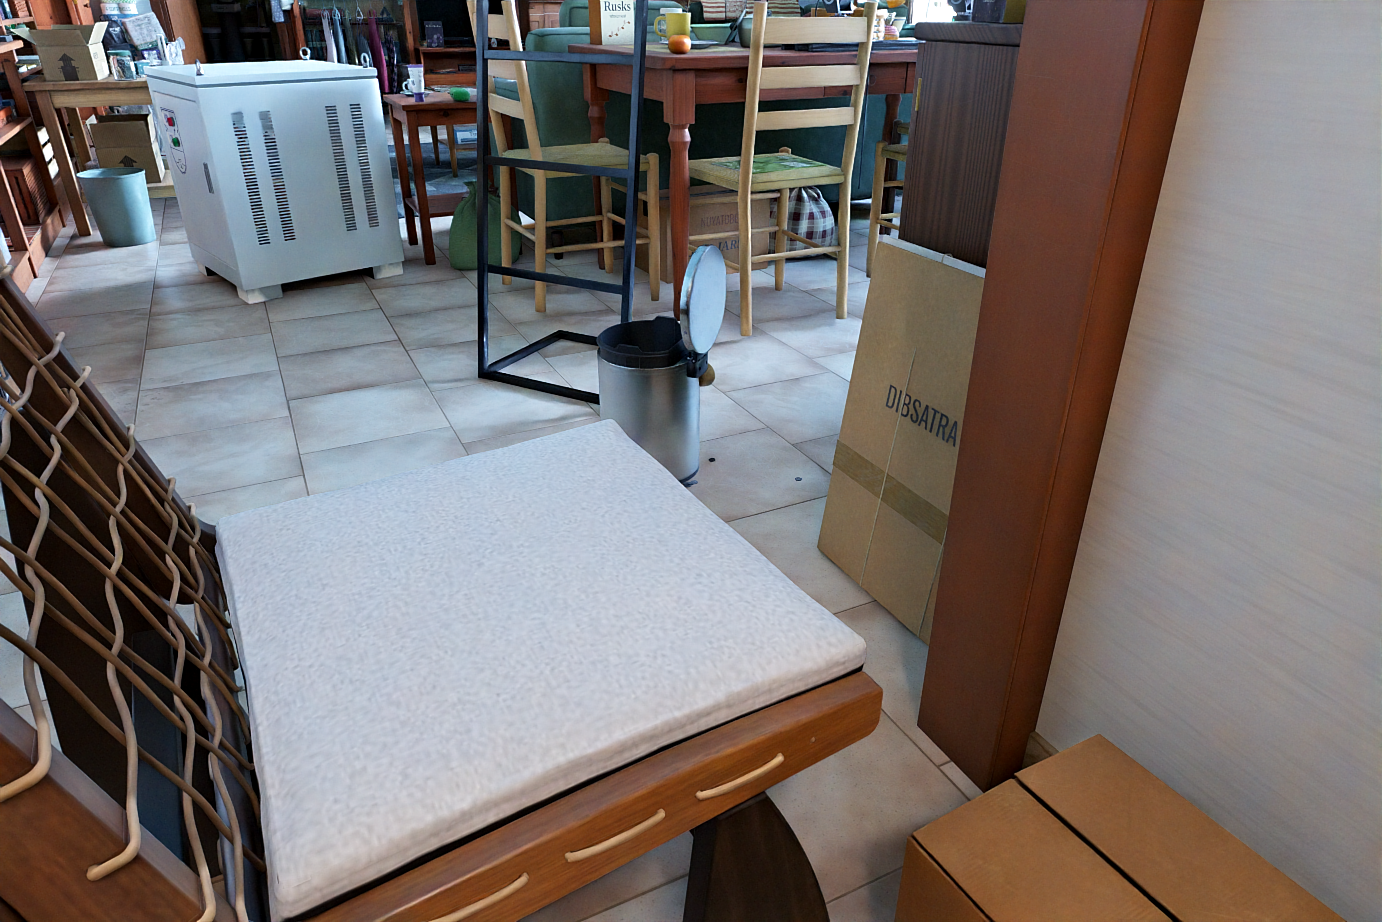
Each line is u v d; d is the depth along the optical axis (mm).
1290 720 808
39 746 384
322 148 2883
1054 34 806
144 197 3557
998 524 1002
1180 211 804
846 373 2386
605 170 2021
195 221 3047
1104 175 789
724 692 629
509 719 597
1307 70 687
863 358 1452
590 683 625
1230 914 746
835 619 695
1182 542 871
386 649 655
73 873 405
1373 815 758
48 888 402
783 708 641
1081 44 784
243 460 1930
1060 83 811
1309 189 703
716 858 640
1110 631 975
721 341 2605
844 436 1515
